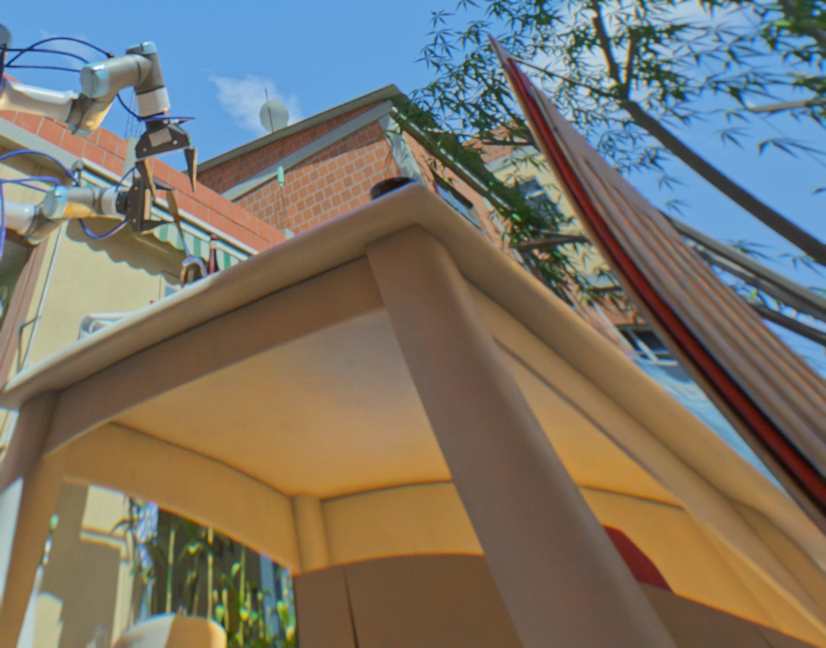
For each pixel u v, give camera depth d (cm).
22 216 105.2
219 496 83.2
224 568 589.2
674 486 59.2
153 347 60.9
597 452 71.8
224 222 436.4
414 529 85.1
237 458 85.1
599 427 54.5
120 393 60.5
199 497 80.6
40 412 66.4
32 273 291.7
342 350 62.7
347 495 91.4
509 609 33.4
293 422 76.9
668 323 44.9
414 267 43.4
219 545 597.8
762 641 38.4
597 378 61.8
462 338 38.3
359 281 47.7
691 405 309.2
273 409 74.2
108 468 72.6
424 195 44.2
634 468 72.0
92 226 342.0
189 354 56.5
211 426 77.7
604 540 35.3
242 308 55.1
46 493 64.0
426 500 85.1
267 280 52.1
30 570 61.6
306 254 49.2
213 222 425.2
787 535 71.6
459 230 46.7
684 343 44.2
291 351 62.9
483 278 51.7
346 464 85.2
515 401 37.6
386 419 75.0
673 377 314.5
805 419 46.8
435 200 44.7
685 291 50.8
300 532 91.2
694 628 39.2
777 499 68.5
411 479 86.1
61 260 310.4
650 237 58.7
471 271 51.0
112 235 349.8
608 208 50.4
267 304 53.2
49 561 243.6
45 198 103.9
